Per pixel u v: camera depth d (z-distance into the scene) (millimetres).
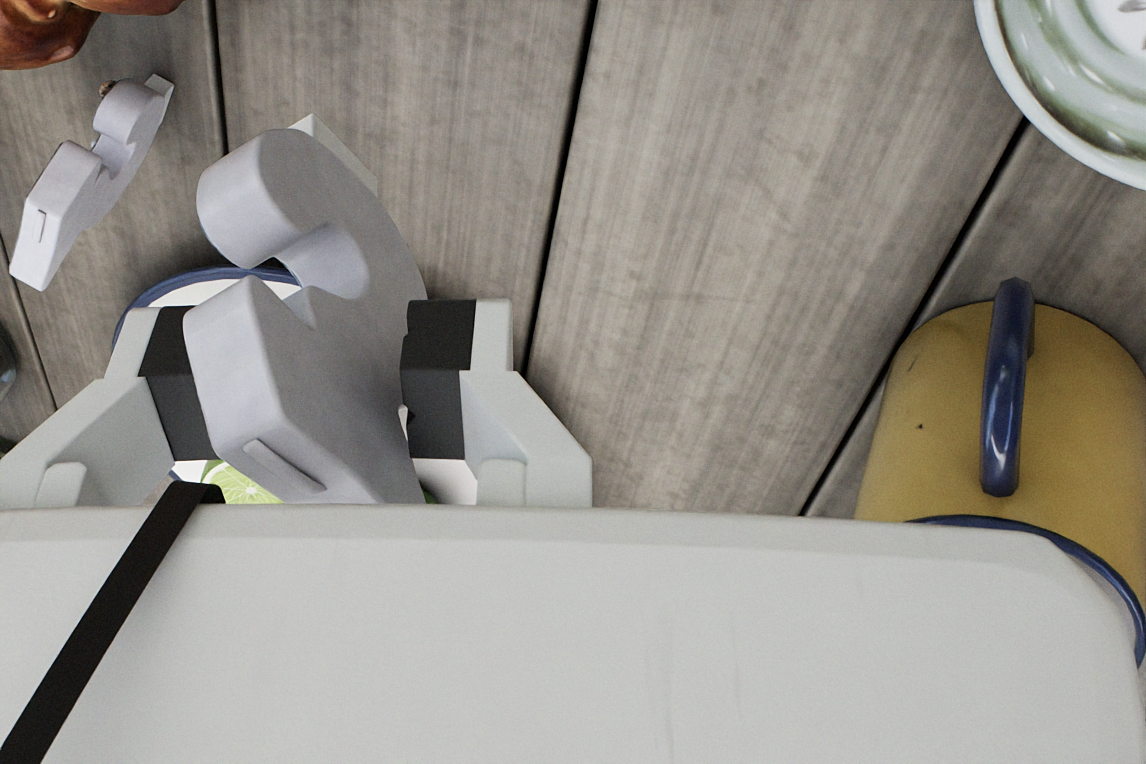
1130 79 207
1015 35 203
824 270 306
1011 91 212
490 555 124
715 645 117
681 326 348
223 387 146
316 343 154
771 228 300
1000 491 254
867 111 255
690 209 305
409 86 300
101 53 320
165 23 303
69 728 117
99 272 423
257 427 145
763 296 324
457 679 117
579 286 349
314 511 129
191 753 115
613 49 267
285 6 286
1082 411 265
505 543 124
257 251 161
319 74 305
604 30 262
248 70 311
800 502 400
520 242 341
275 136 158
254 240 159
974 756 110
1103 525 253
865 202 280
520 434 143
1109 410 268
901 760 110
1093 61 207
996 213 265
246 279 144
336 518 128
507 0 263
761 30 246
